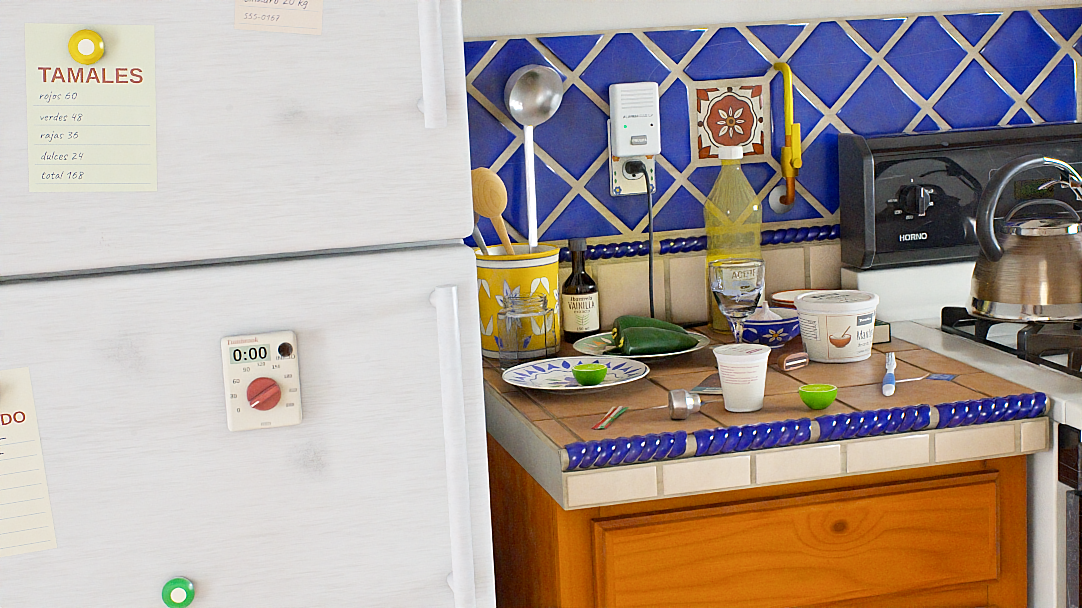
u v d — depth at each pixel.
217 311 1.716
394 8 1.714
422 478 1.794
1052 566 2.099
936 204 2.566
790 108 2.553
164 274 1.703
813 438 1.990
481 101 2.485
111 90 1.659
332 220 1.731
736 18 2.567
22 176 1.652
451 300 1.711
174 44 1.668
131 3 1.652
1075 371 2.164
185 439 1.728
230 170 1.699
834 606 2.075
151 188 1.682
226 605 1.763
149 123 1.673
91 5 1.644
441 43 1.675
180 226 1.695
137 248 1.688
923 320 2.580
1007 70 2.678
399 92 1.728
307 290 1.735
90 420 1.702
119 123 1.666
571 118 2.519
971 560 2.087
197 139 1.686
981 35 2.658
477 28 2.475
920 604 2.103
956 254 2.598
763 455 1.973
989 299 2.382
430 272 1.763
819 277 2.654
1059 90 2.705
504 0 2.478
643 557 1.981
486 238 2.515
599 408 2.100
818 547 2.034
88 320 1.687
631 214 2.564
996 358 2.291
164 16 1.661
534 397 2.178
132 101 1.666
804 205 2.629
